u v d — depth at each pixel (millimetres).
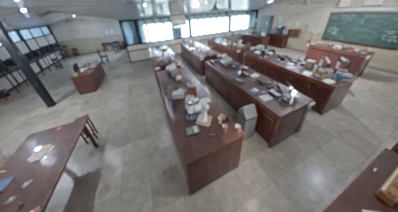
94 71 6206
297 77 4466
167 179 2731
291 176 2657
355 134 3405
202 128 2574
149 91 5793
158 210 2313
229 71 4784
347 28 7022
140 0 4345
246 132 3320
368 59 5644
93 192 2601
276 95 3286
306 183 2541
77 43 11404
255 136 3513
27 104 5421
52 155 2354
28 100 5685
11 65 6703
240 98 3943
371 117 3862
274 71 5252
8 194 1863
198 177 2346
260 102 3172
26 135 3974
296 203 2295
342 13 7076
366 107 4227
